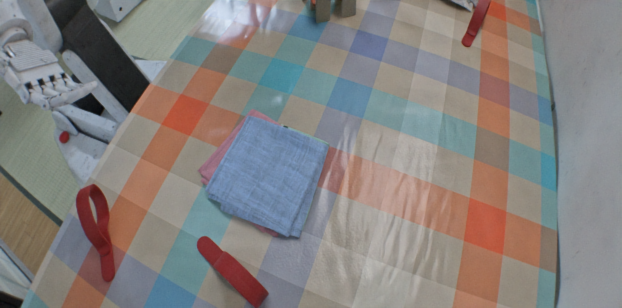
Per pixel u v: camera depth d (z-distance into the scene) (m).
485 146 0.484
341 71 0.555
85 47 0.709
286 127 0.490
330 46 0.585
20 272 1.054
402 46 0.587
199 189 0.450
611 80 0.353
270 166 0.453
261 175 0.446
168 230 0.421
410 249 0.410
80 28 0.691
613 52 0.358
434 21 0.627
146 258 0.401
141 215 0.430
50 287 0.373
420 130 0.497
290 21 0.620
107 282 0.383
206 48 0.587
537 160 0.472
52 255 0.396
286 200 0.429
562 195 0.424
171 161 0.472
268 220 0.417
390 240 0.416
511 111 0.518
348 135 0.492
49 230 1.187
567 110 0.480
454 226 0.423
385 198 0.444
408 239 0.416
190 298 0.379
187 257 0.404
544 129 0.501
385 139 0.489
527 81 0.555
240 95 0.531
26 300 0.360
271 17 0.627
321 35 0.599
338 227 0.425
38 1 0.552
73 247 0.403
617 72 0.340
